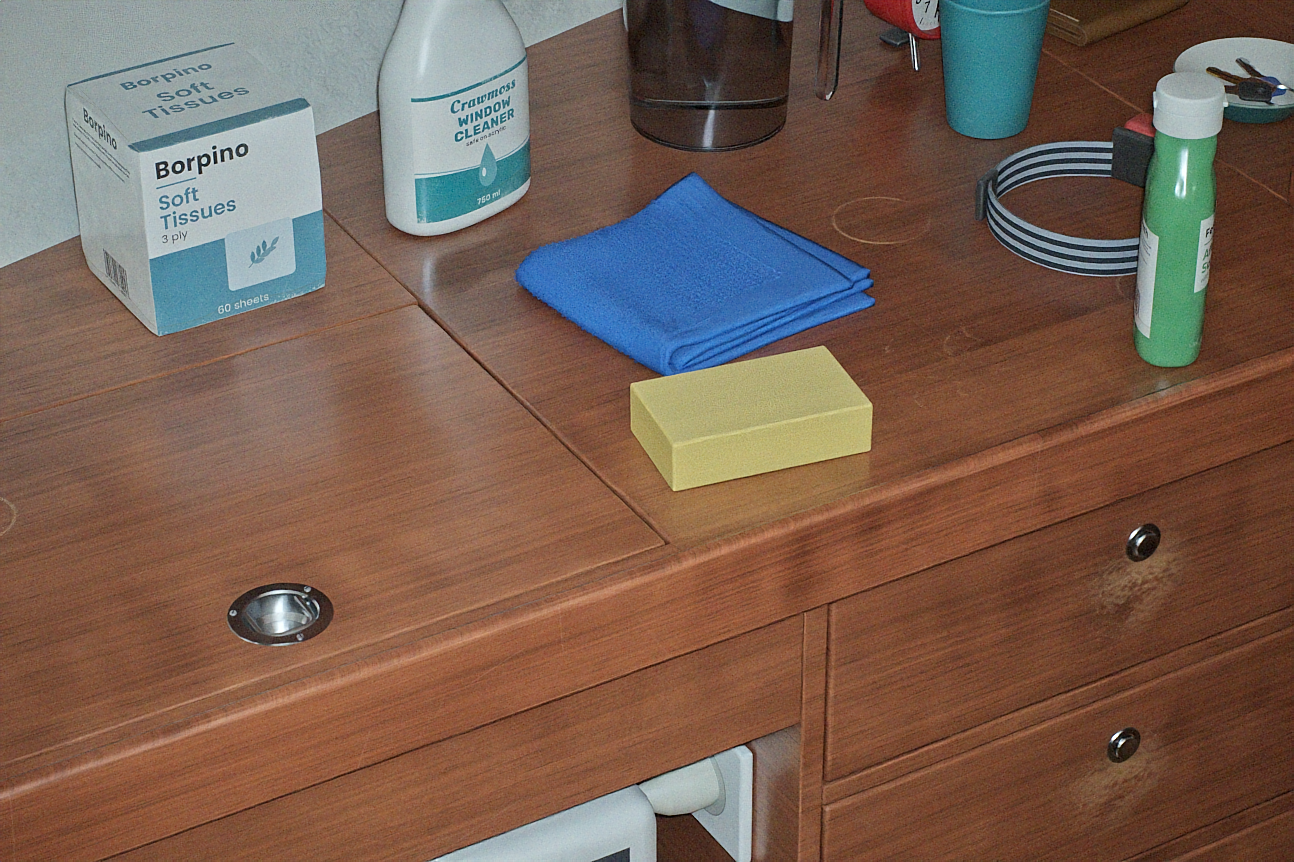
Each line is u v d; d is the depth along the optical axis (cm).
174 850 155.2
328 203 200.8
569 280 187.8
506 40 194.2
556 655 160.6
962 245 195.6
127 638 160.6
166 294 185.3
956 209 199.6
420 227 196.0
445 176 194.6
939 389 181.0
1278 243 195.6
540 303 189.7
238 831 156.8
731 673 169.8
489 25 192.9
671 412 172.9
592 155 206.3
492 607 162.8
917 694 178.4
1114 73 216.4
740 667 169.9
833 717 175.6
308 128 185.4
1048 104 212.3
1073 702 186.1
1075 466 174.3
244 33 203.7
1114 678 187.0
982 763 184.3
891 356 184.1
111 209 186.3
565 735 165.5
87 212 190.5
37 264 194.2
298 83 207.4
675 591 162.8
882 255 194.5
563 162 205.5
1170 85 176.1
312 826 159.2
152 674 158.0
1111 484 176.6
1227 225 197.6
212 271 186.2
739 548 163.9
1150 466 177.6
